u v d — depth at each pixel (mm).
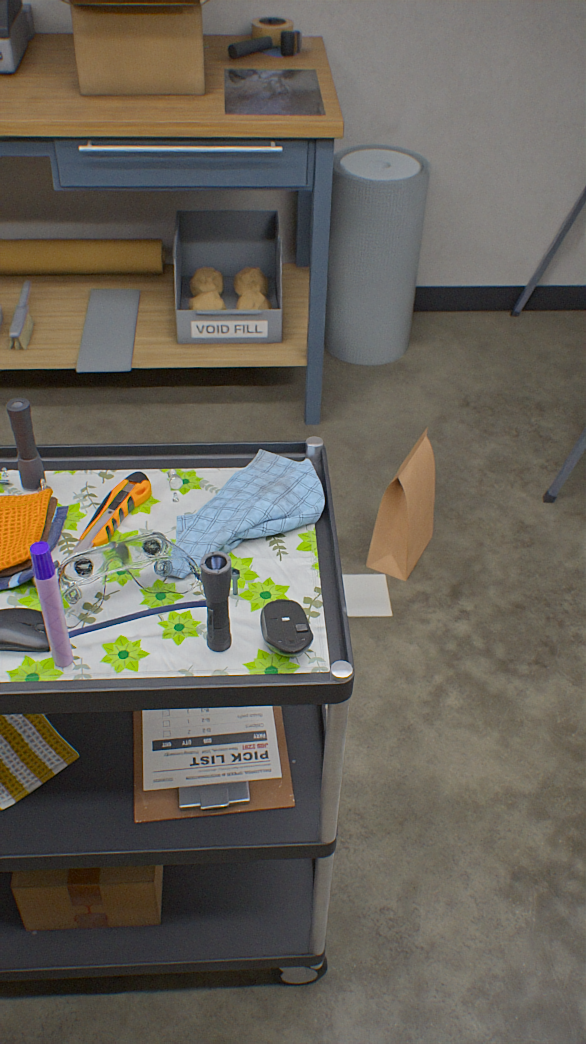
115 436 2831
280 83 2450
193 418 2906
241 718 1495
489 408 2985
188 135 2271
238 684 1083
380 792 1982
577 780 2016
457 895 1824
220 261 3062
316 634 1168
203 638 1159
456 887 1836
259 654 1143
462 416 2951
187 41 2285
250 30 2755
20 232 3118
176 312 2729
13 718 1473
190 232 2991
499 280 3339
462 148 3020
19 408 1259
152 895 1542
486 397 3028
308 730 1487
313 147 2348
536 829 1930
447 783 2002
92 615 1181
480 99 2923
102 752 1448
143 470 1387
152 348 2779
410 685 2187
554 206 3168
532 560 2496
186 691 1081
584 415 2972
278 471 1389
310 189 2418
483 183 3101
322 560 1263
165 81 2341
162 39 2277
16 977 1546
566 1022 1661
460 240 3229
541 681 2206
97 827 1357
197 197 3075
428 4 2737
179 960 1549
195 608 1194
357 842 1899
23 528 1239
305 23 2751
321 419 2920
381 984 1700
